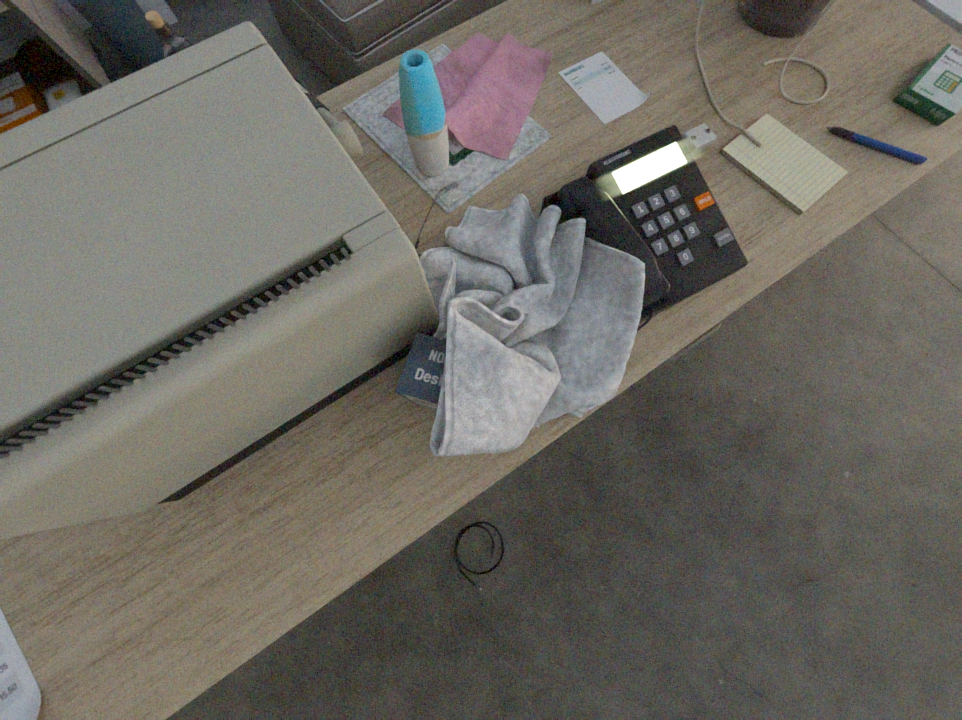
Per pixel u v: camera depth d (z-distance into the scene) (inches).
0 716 13.15
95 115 10.65
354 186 9.80
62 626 13.92
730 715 42.95
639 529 48.47
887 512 48.41
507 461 15.20
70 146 10.36
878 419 51.63
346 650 45.48
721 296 16.98
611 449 51.28
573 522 48.86
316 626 46.24
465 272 15.85
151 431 9.14
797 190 18.12
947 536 47.50
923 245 58.74
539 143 19.34
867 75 20.32
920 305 56.04
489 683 44.26
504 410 11.47
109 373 8.75
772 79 20.39
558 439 51.79
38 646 13.76
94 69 62.63
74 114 10.68
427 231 18.23
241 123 10.46
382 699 44.05
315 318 9.21
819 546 47.50
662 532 48.32
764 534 48.00
